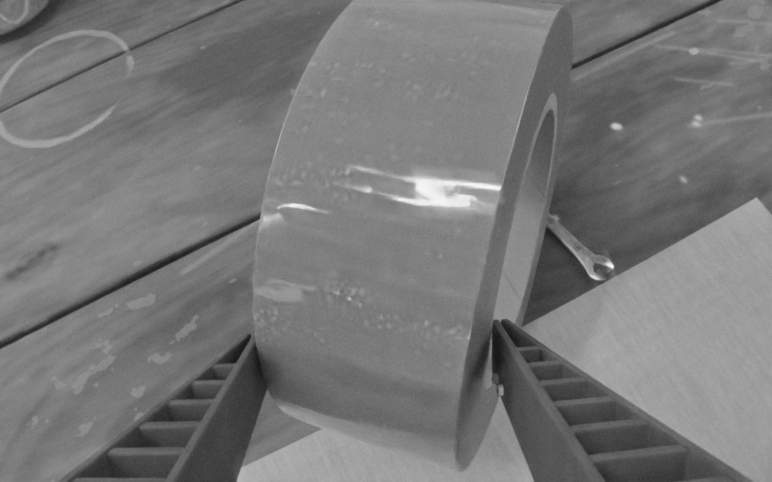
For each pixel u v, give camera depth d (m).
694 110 0.290
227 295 0.261
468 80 0.132
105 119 0.312
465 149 0.126
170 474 0.088
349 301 0.132
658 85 0.299
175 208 0.283
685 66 0.304
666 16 0.321
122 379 0.246
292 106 0.138
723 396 0.222
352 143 0.132
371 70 0.137
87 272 0.270
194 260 0.270
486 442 0.222
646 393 0.225
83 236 0.279
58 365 0.250
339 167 0.132
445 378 0.131
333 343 0.137
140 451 0.096
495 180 0.123
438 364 0.130
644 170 0.276
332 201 0.131
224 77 0.320
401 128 0.130
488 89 0.130
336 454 0.223
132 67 0.329
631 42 0.314
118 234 0.279
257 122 0.304
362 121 0.133
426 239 0.126
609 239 0.261
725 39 0.311
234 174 0.290
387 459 0.221
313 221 0.133
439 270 0.125
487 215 0.122
